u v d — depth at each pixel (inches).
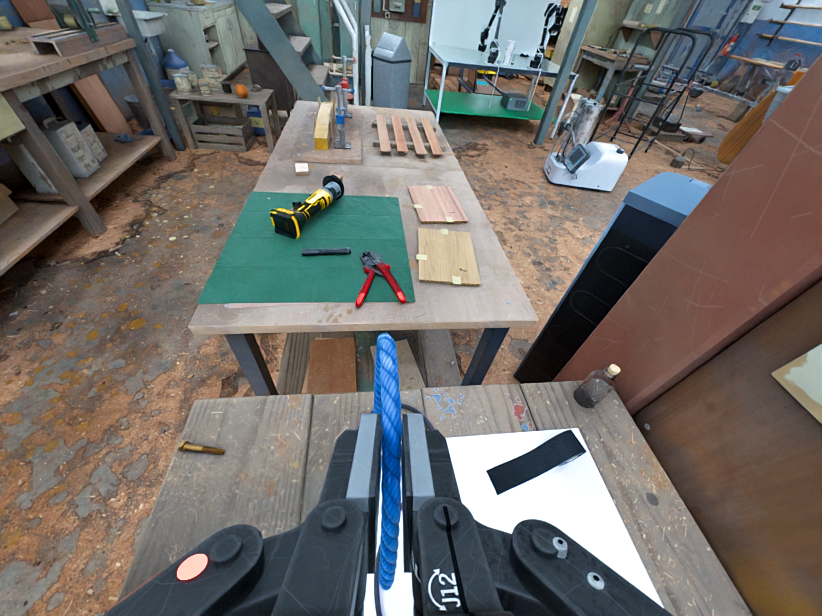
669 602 15.13
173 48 154.82
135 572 14.00
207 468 17.08
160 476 45.40
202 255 78.96
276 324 27.25
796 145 13.66
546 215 111.58
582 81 230.62
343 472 3.31
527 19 169.52
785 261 14.04
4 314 61.45
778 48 312.93
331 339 52.42
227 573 2.12
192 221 88.33
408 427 3.84
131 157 92.58
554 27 148.73
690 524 17.55
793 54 302.17
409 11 201.24
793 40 292.48
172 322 64.08
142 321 63.51
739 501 16.90
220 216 91.34
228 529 2.43
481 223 42.39
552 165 129.48
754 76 321.19
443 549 2.32
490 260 36.77
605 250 39.73
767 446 15.70
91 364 56.12
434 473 3.33
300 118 63.79
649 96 199.73
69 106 105.38
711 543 18.28
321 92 108.64
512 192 121.72
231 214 92.59
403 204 43.81
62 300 65.13
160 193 96.54
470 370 41.18
